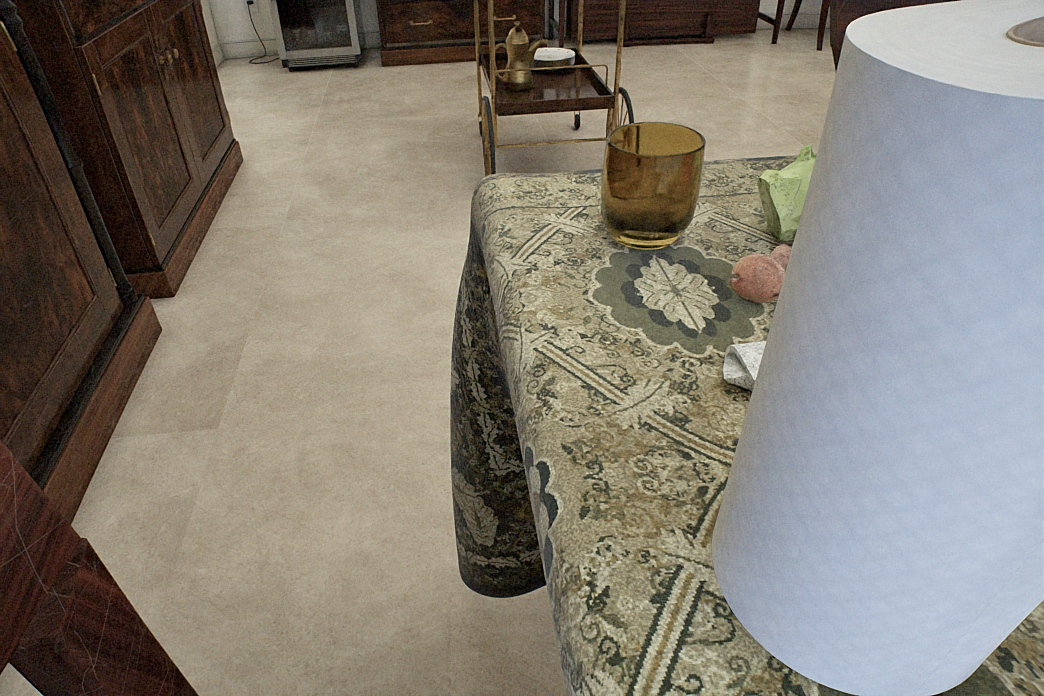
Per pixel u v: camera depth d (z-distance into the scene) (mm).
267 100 3446
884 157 166
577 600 303
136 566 1225
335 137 2977
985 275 155
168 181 2022
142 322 1709
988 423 173
